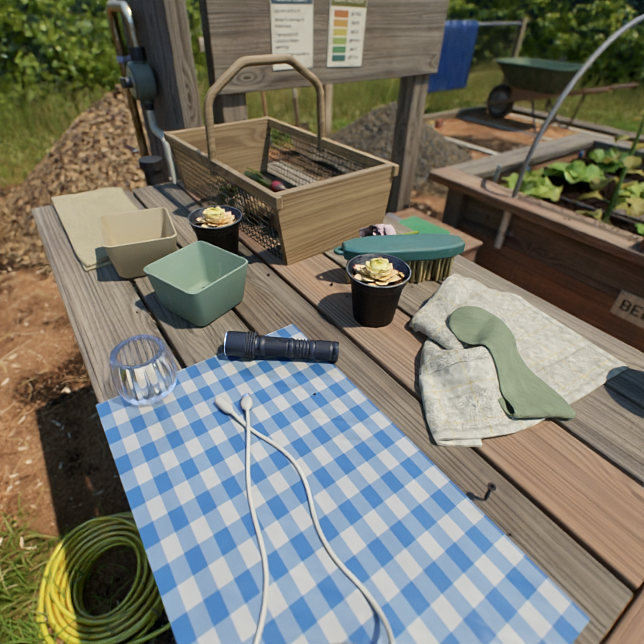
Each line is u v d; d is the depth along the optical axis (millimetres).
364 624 314
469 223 1969
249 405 464
